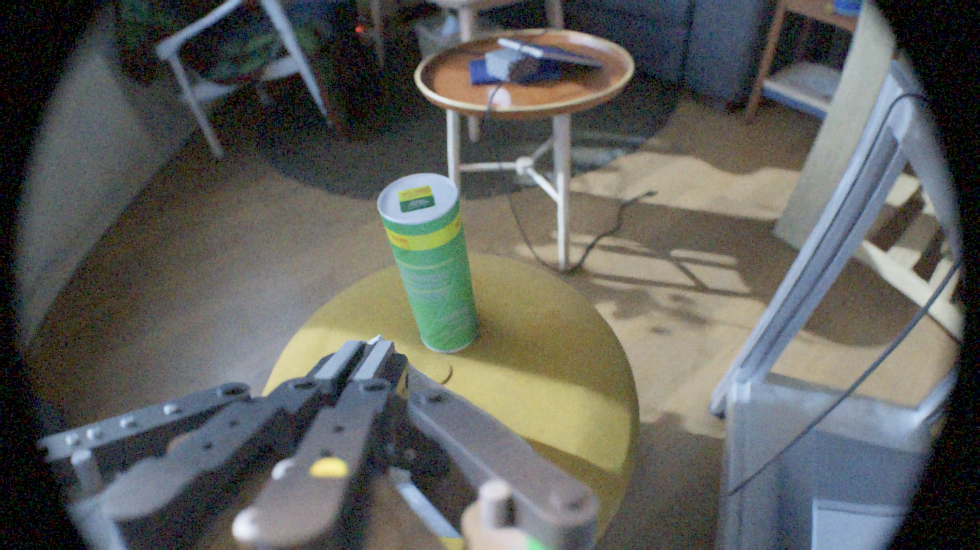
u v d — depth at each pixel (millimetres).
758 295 962
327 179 1461
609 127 1551
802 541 432
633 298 989
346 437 82
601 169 1369
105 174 1315
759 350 606
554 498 71
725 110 1571
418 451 106
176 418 92
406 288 387
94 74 1224
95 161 1268
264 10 2220
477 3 1283
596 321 476
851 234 426
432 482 105
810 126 1493
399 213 325
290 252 1210
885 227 1085
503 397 404
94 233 1350
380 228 1250
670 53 1624
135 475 60
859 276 972
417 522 69
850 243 434
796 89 1314
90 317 1098
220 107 2097
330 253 1191
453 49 952
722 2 1332
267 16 1555
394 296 509
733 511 539
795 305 524
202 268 1198
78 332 1060
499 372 423
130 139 1428
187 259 1234
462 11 1279
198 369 946
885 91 337
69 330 1069
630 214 1201
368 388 112
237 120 1939
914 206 1140
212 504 68
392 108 1822
